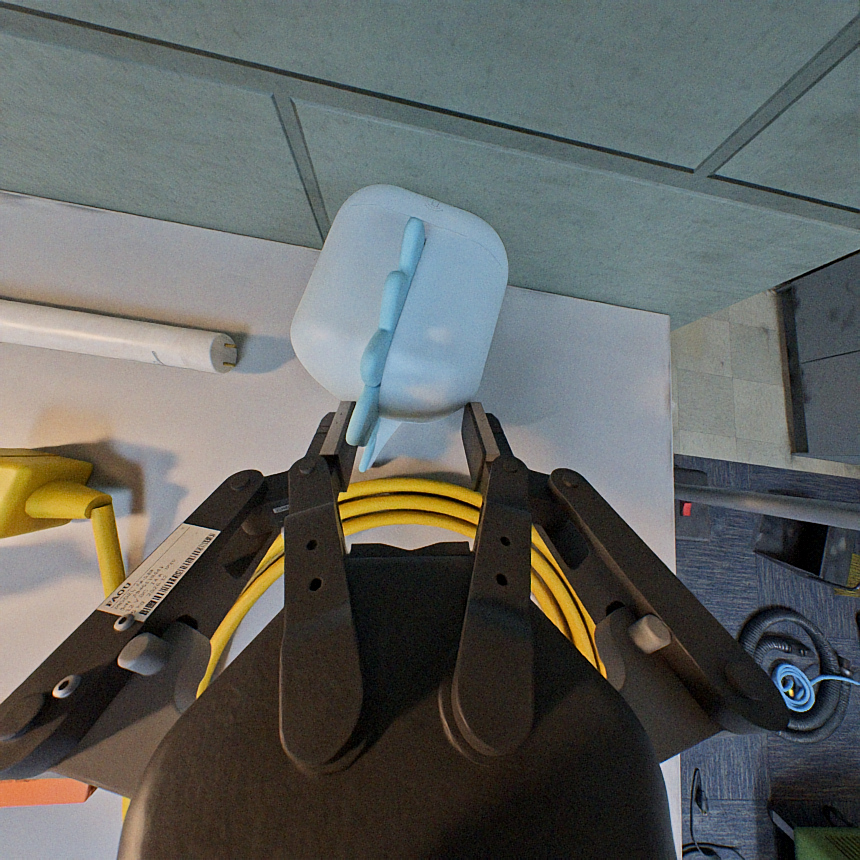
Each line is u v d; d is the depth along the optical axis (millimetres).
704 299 214
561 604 174
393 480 173
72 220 192
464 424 129
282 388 190
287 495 84
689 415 1268
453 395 110
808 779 1081
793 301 1348
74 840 144
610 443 211
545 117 116
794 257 167
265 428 185
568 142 124
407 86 112
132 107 132
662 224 157
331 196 166
